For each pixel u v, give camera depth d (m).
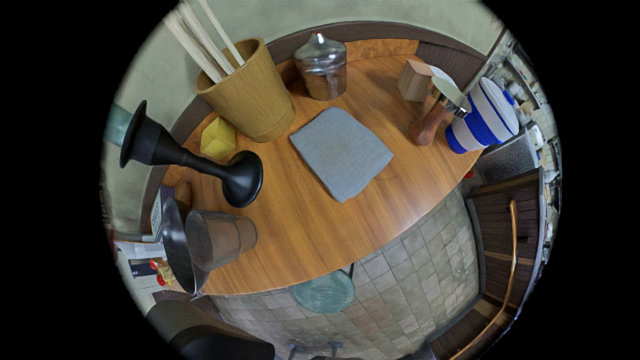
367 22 0.121
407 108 0.179
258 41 0.075
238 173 0.153
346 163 0.152
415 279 0.830
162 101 0.063
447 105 0.080
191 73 0.078
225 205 0.172
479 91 0.060
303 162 0.174
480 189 0.773
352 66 0.213
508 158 0.456
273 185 0.171
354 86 0.197
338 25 0.121
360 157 0.152
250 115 0.123
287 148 0.181
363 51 0.194
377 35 0.154
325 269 0.141
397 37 0.161
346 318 0.799
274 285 0.140
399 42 0.177
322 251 0.147
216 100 0.082
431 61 0.270
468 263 0.739
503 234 0.388
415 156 0.161
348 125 0.162
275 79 0.116
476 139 0.098
